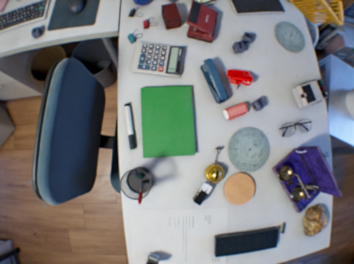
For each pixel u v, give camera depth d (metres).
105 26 0.659
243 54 0.677
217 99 0.626
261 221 0.621
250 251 0.586
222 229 0.611
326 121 0.673
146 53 0.642
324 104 0.680
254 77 0.670
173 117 0.621
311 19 0.372
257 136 0.642
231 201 0.611
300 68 0.688
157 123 0.616
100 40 1.143
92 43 1.167
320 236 0.626
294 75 0.683
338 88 0.881
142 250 0.589
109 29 0.659
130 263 0.582
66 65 0.450
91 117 0.664
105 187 1.310
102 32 0.657
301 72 0.687
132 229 0.595
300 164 0.639
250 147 0.637
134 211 0.602
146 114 0.617
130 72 0.646
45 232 1.242
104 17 0.663
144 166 0.619
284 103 0.668
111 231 1.280
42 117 0.426
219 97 0.619
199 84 0.655
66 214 1.270
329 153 0.661
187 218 0.609
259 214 0.623
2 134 1.202
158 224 0.602
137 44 0.644
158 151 0.608
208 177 0.598
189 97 0.630
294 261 1.205
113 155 0.895
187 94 0.631
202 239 0.604
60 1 0.659
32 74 1.072
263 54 0.683
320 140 0.663
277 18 0.707
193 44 0.669
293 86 0.677
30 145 1.302
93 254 1.251
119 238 1.278
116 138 0.902
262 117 0.657
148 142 0.609
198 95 0.651
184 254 0.596
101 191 1.305
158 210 0.606
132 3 0.675
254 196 0.628
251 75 0.670
